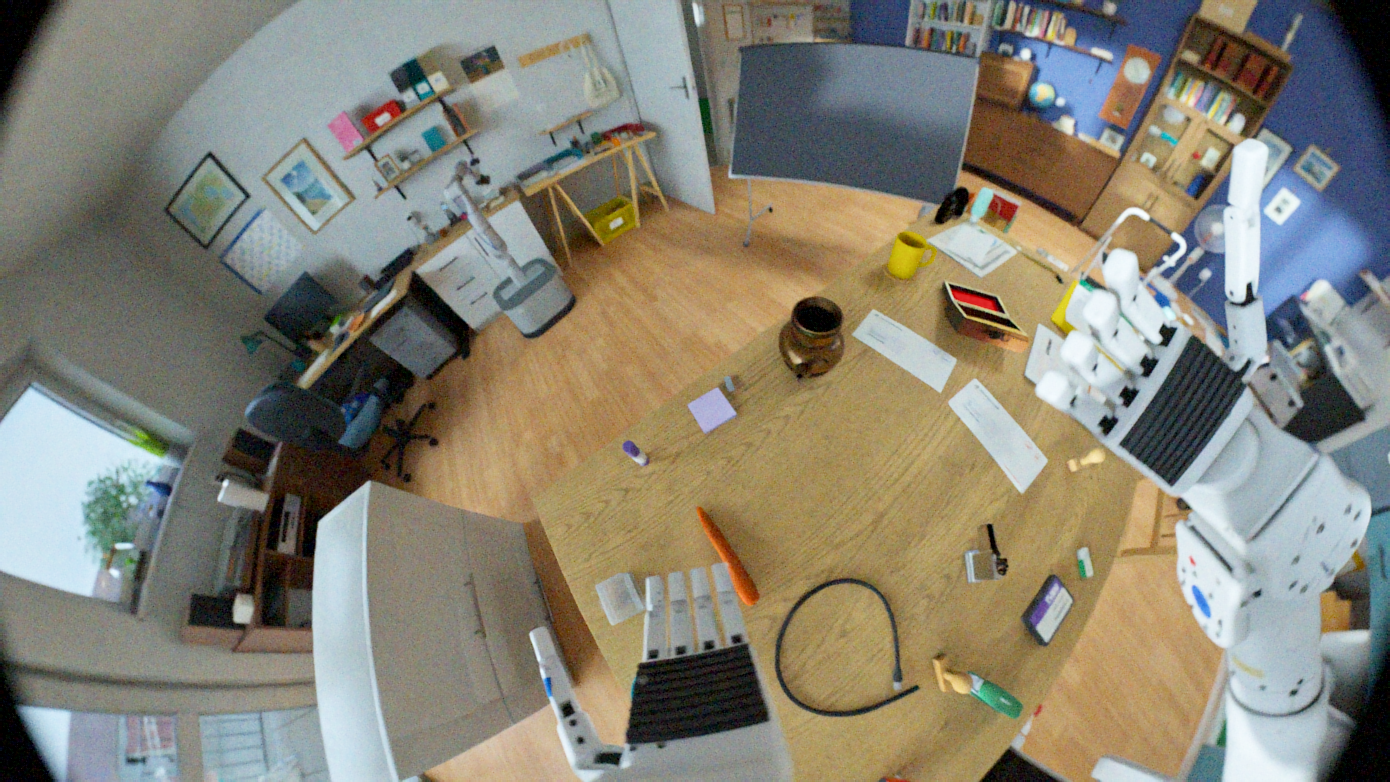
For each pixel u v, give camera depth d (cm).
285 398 77.2
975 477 39.4
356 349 186.7
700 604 20.5
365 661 35.1
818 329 58.2
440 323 194.1
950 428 44.8
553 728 76.3
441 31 97.0
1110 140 100.2
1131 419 7.6
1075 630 21.7
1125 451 8.1
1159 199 80.1
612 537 47.2
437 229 182.1
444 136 144.0
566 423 150.9
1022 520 33.5
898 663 28.5
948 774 18.0
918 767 20.1
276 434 81.0
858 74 95.3
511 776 64.1
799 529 42.6
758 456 50.2
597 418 148.9
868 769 21.9
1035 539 31.3
